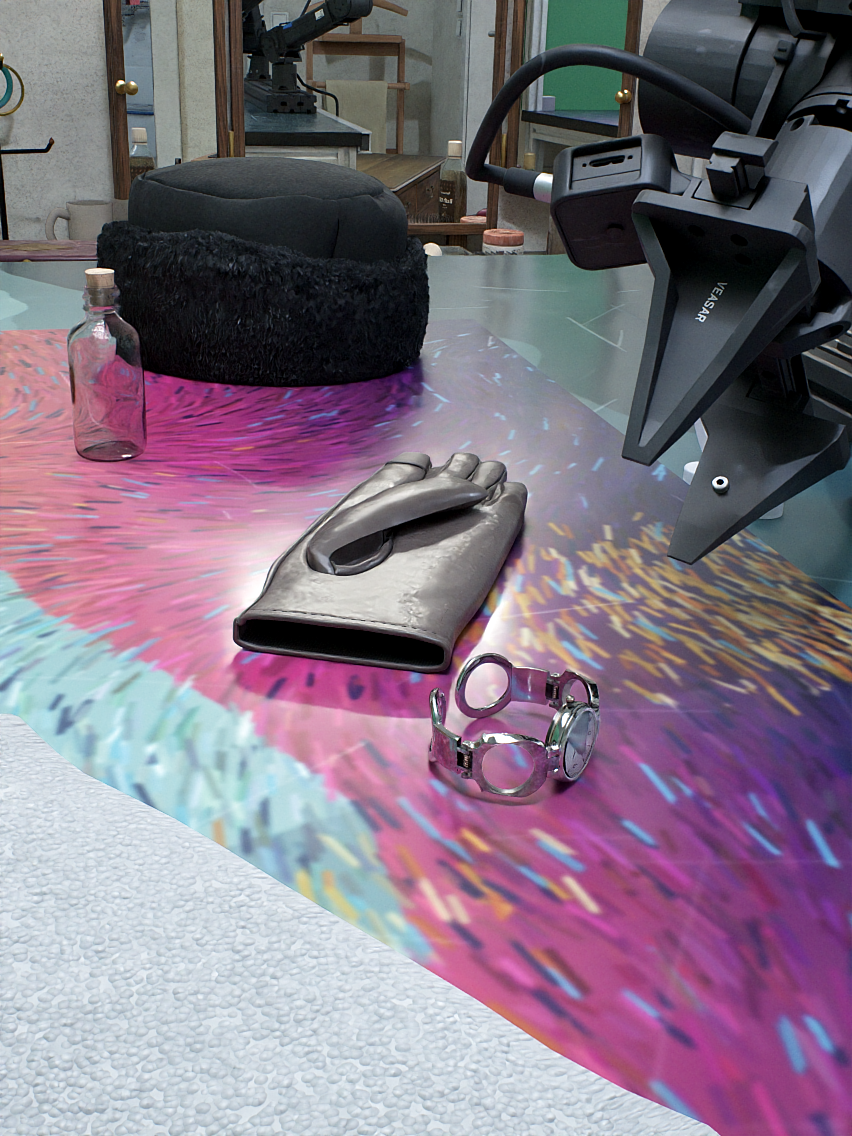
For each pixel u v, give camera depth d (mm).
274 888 302
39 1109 240
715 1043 331
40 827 319
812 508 704
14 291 1163
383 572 557
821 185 465
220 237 857
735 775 448
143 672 505
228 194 875
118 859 308
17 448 751
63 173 2024
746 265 433
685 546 495
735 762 456
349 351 888
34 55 1953
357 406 850
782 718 486
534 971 354
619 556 627
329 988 268
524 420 832
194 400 852
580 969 355
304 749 456
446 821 418
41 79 1968
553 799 431
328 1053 251
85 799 332
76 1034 257
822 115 485
